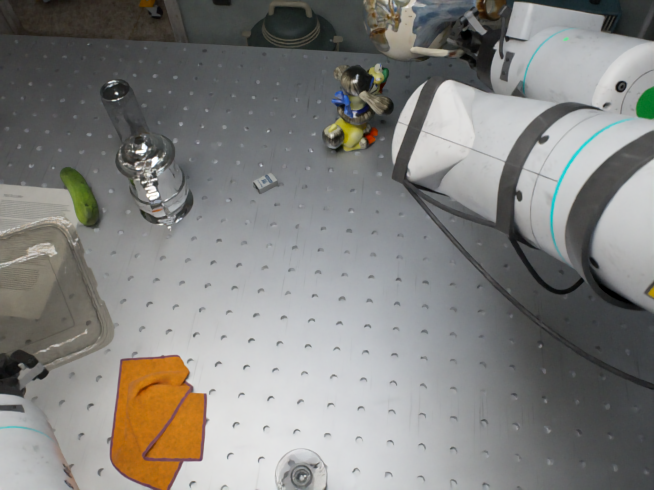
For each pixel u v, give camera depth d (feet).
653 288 0.880
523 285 3.363
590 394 3.015
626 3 6.540
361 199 3.719
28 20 8.925
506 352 3.151
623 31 6.875
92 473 2.874
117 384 3.108
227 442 2.940
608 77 1.472
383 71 3.604
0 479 1.142
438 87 1.544
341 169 3.852
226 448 2.924
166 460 2.886
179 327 3.283
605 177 0.960
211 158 3.934
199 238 3.596
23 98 4.328
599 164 0.999
